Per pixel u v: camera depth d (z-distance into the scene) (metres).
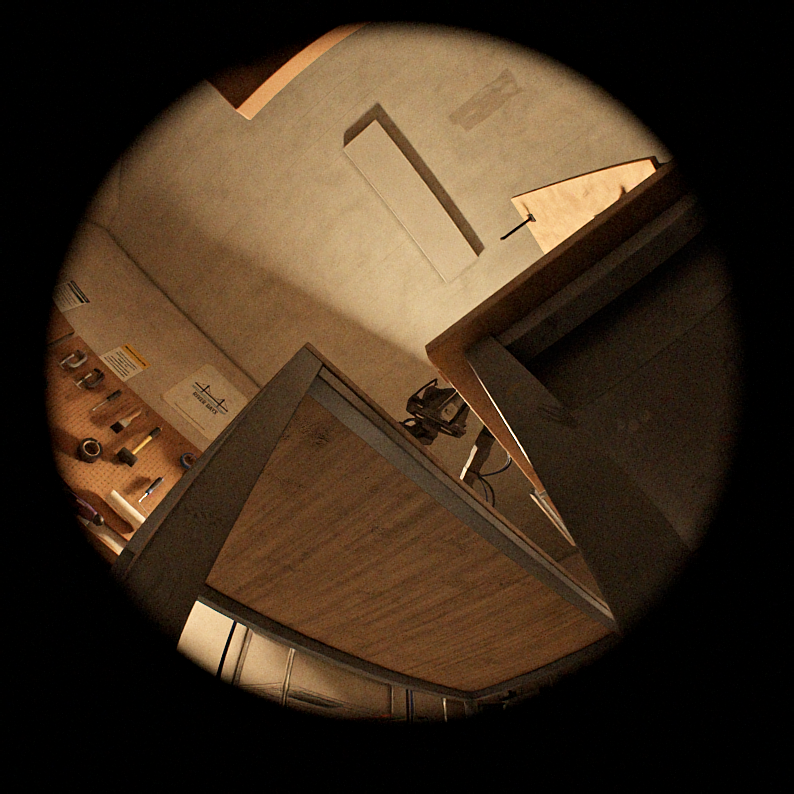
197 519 0.112
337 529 0.387
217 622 1.311
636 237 0.337
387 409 2.890
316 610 0.471
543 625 0.508
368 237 2.290
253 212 2.201
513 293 0.388
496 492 3.323
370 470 0.348
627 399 0.298
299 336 2.597
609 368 0.308
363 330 2.580
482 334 0.409
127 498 1.319
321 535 0.392
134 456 1.414
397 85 1.874
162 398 1.862
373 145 1.994
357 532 0.389
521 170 2.098
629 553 0.126
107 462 1.332
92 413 1.394
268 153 2.039
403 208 2.164
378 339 2.613
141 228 2.208
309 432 0.326
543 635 0.527
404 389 2.806
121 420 1.485
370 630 0.498
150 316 2.160
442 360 0.424
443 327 2.575
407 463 0.314
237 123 1.943
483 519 0.349
